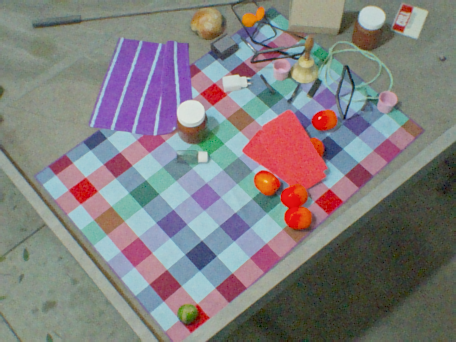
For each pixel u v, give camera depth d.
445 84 1.737
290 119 1.576
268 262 1.490
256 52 1.787
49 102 1.722
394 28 1.830
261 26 1.843
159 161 1.627
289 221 1.495
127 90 1.734
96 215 1.554
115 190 1.587
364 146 1.642
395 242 2.263
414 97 1.717
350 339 2.098
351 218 1.469
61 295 2.182
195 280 1.471
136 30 1.843
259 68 1.768
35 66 1.783
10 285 2.201
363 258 2.235
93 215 1.554
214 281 1.469
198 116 1.562
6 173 1.537
